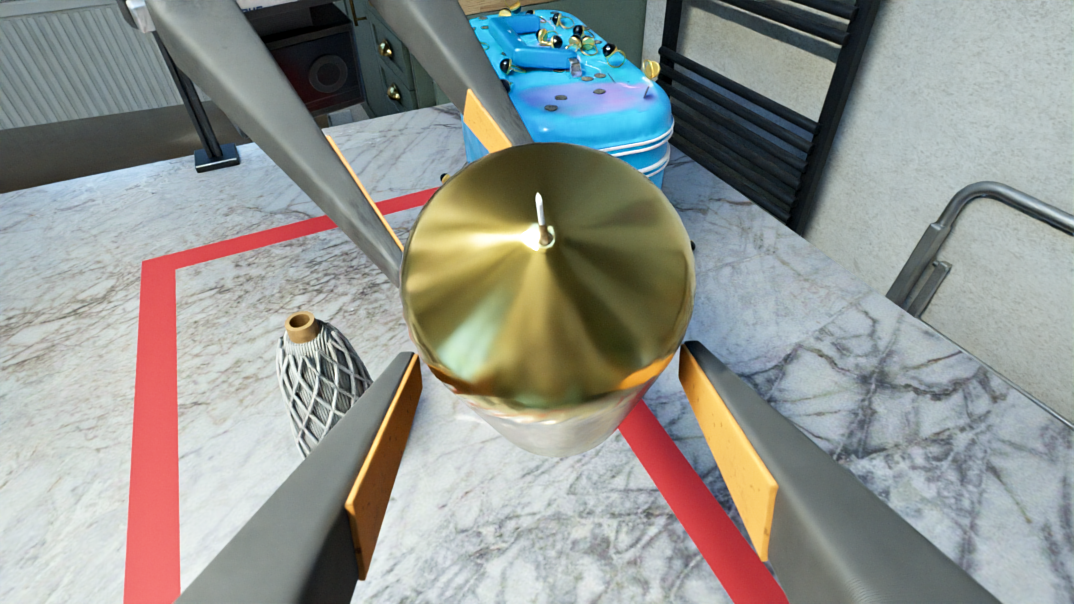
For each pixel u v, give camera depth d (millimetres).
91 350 600
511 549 439
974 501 464
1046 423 519
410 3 215
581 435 154
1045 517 453
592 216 116
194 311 643
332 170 175
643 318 116
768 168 1216
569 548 439
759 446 99
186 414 537
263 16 226
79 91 2147
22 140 1829
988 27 871
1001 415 526
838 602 72
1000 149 909
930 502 463
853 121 1122
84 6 2009
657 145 556
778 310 634
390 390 122
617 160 132
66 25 2022
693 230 749
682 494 471
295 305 648
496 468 491
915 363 574
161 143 1803
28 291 672
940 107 969
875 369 569
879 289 1191
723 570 425
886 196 1110
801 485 88
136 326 626
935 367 570
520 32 672
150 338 612
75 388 562
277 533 81
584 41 628
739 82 1353
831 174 1206
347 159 902
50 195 831
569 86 563
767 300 646
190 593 71
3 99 2053
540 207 99
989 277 986
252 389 558
